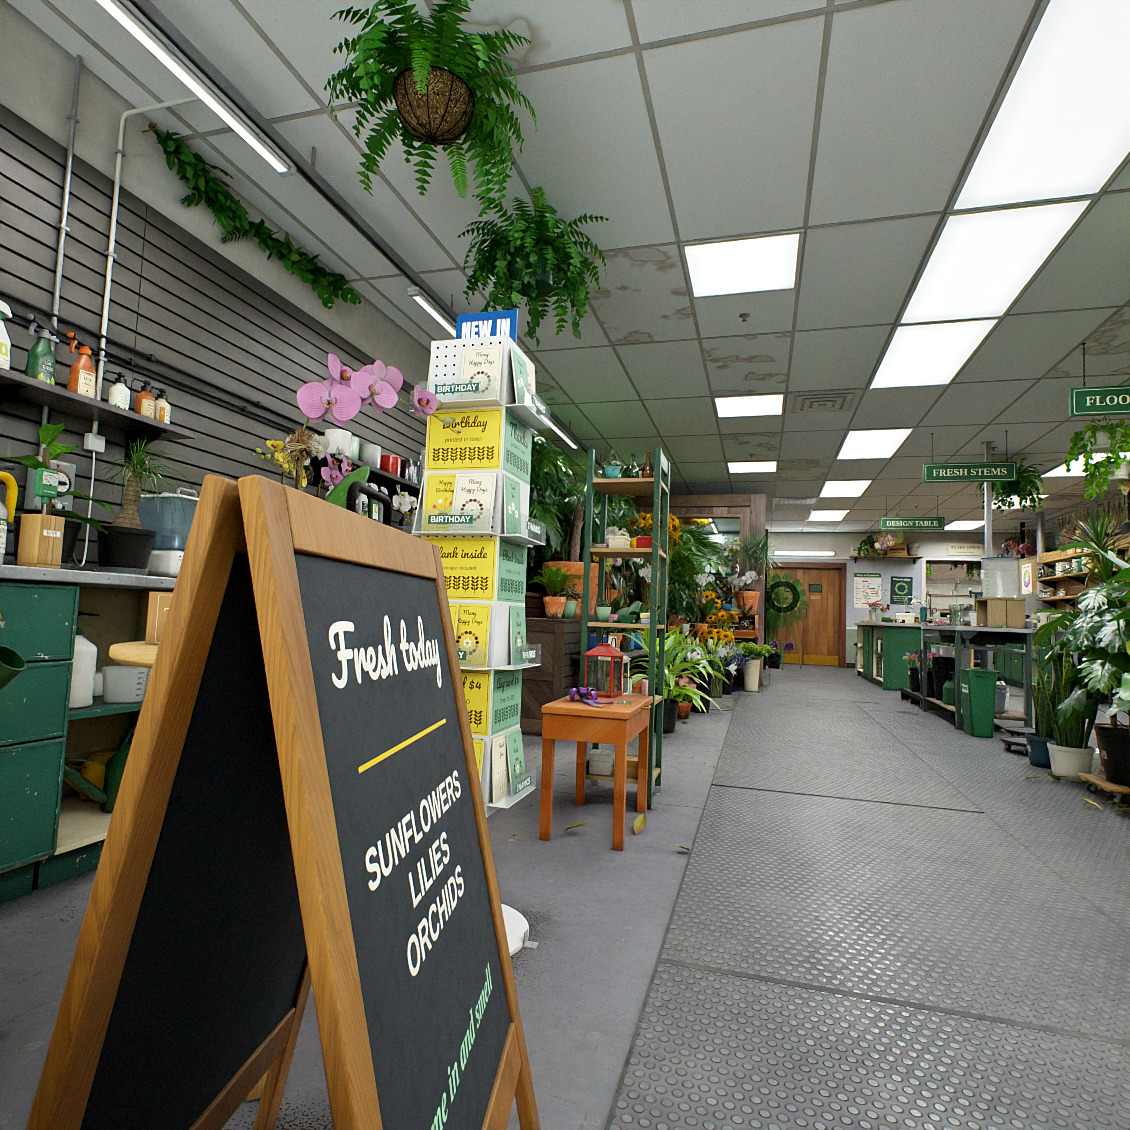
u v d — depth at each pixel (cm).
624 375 538.0
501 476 169.7
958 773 391.6
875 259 354.8
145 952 61.6
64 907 179.9
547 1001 144.6
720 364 507.5
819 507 1105.1
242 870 76.5
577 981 153.0
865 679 1072.9
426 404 158.6
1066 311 403.2
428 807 82.8
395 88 214.1
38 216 228.6
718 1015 141.0
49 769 185.8
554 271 312.0
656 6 213.1
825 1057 128.5
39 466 202.2
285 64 241.1
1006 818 300.5
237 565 61.6
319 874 53.1
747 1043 131.9
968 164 278.1
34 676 181.6
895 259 354.1
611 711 243.1
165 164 278.8
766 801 312.1
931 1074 124.8
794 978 156.8
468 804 100.7
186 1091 75.7
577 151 281.0
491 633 166.9
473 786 103.7
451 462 173.5
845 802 315.6
